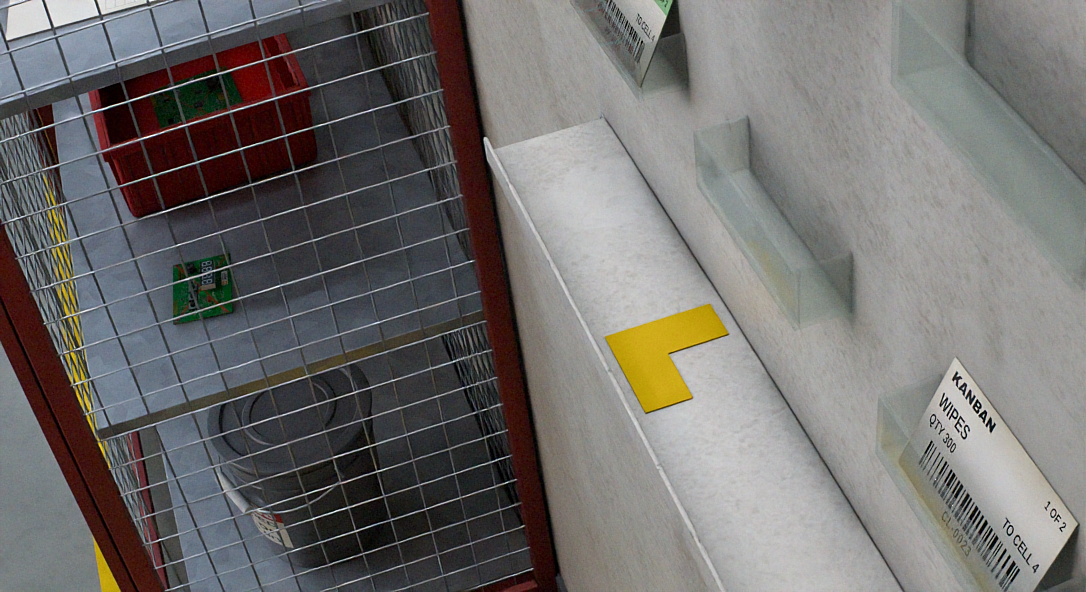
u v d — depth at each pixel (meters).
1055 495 0.590
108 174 2.275
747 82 0.805
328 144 2.258
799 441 0.884
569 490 1.953
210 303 2.029
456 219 2.225
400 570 2.341
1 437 2.790
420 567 2.341
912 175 0.639
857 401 0.790
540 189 1.076
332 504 2.266
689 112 0.923
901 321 0.700
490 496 2.427
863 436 0.796
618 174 1.079
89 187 2.257
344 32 2.476
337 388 2.290
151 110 2.375
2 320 1.708
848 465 0.833
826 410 0.843
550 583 2.309
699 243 0.990
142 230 2.165
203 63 2.454
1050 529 0.592
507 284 1.935
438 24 1.644
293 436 2.230
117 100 2.410
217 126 2.140
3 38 1.505
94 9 1.675
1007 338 0.596
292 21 1.620
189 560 2.399
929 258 0.648
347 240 2.093
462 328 1.949
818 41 0.693
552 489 2.103
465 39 1.689
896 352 0.717
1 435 2.793
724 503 0.859
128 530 1.971
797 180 0.778
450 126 1.746
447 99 1.711
